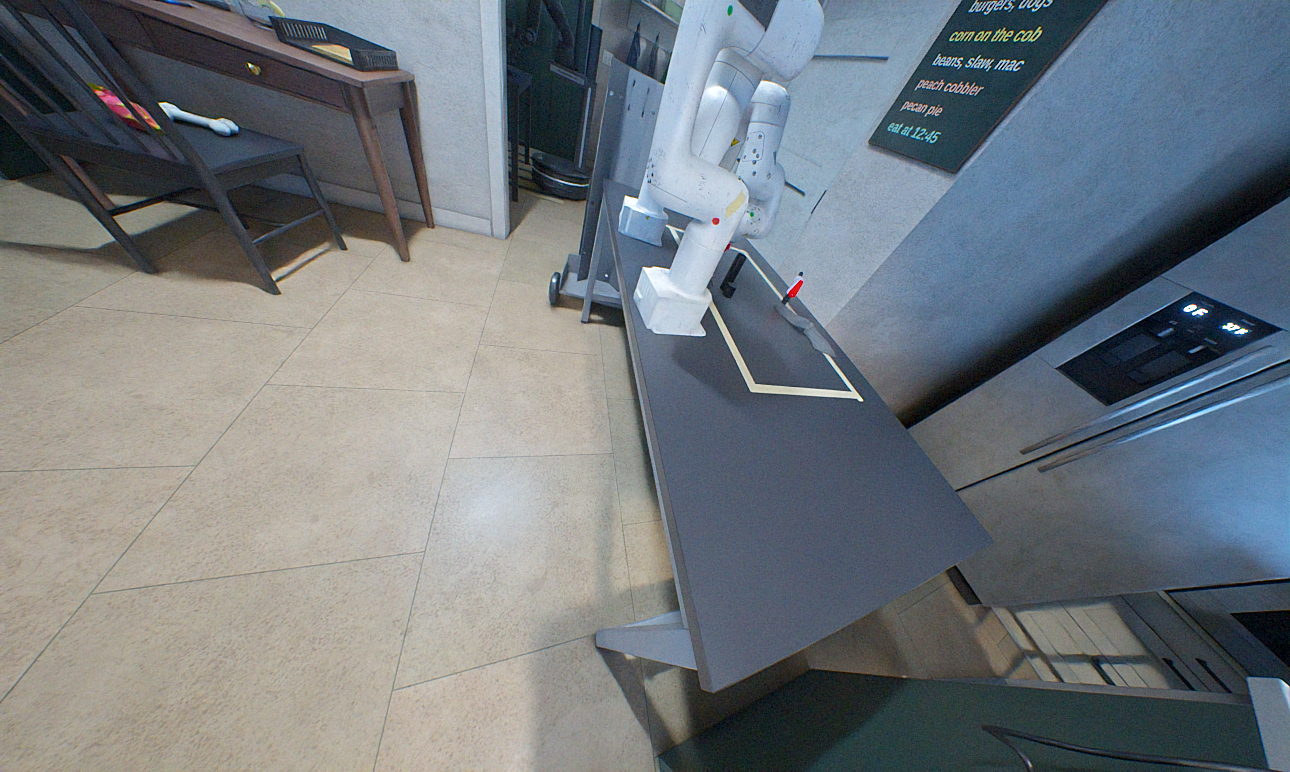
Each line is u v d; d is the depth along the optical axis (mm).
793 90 1214
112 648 478
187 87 1107
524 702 649
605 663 753
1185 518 835
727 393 515
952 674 1089
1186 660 899
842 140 973
